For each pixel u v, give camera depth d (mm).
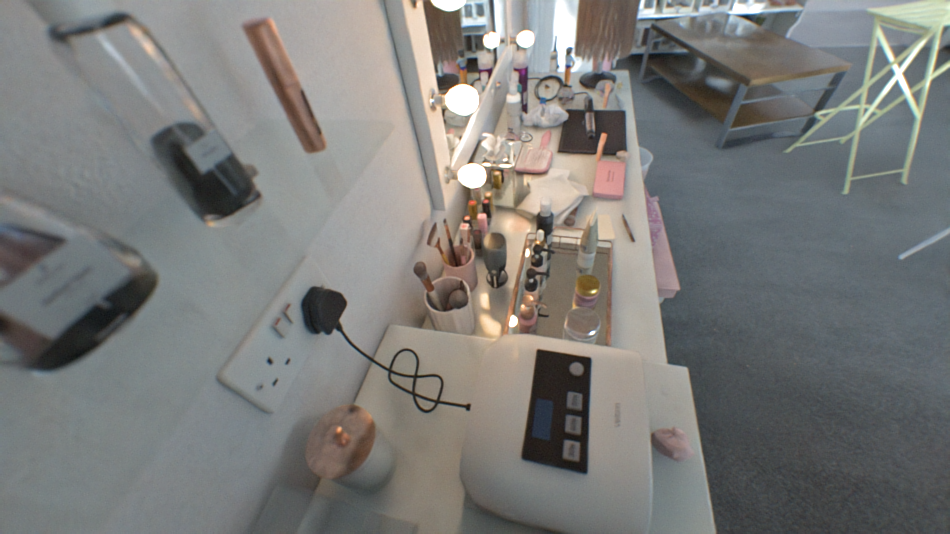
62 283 141
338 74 418
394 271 613
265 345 339
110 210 220
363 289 519
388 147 551
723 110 2370
